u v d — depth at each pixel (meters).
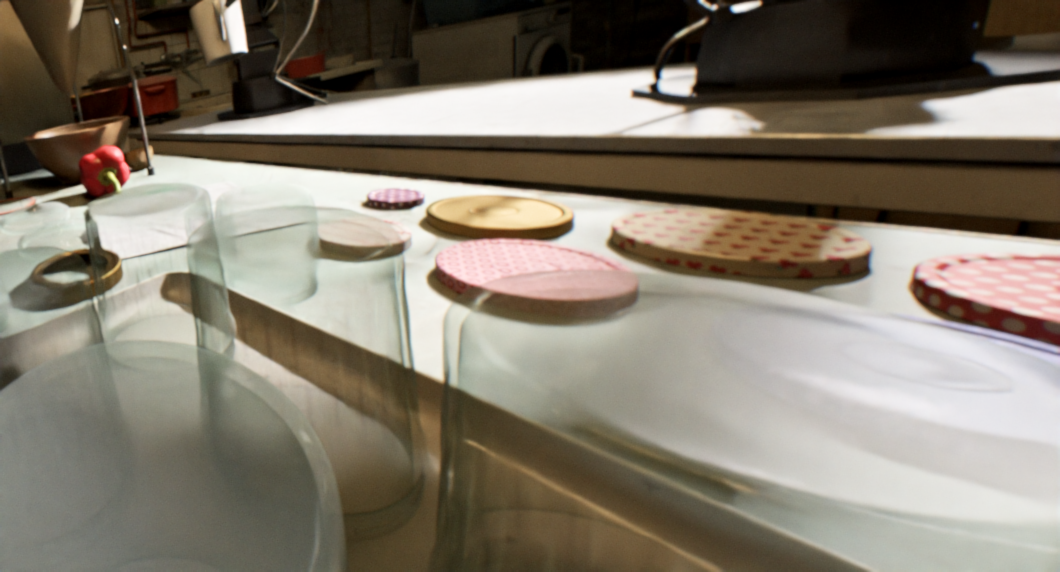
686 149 0.356
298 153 0.697
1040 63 0.330
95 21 2.150
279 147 0.728
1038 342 0.154
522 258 0.270
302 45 2.719
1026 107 0.284
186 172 0.719
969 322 0.178
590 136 0.403
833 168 0.303
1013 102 0.294
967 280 0.188
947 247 0.221
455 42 2.753
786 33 0.396
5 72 0.990
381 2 2.943
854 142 0.294
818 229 0.241
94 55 2.164
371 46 2.922
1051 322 0.162
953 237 0.227
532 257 0.269
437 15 2.890
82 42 2.135
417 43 2.946
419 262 0.306
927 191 0.278
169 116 1.831
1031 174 0.251
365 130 0.610
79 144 0.736
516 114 0.531
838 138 0.298
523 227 0.305
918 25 0.355
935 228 0.823
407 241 0.325
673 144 0.361
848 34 0.372
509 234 0.309
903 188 0.284
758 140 0.326
